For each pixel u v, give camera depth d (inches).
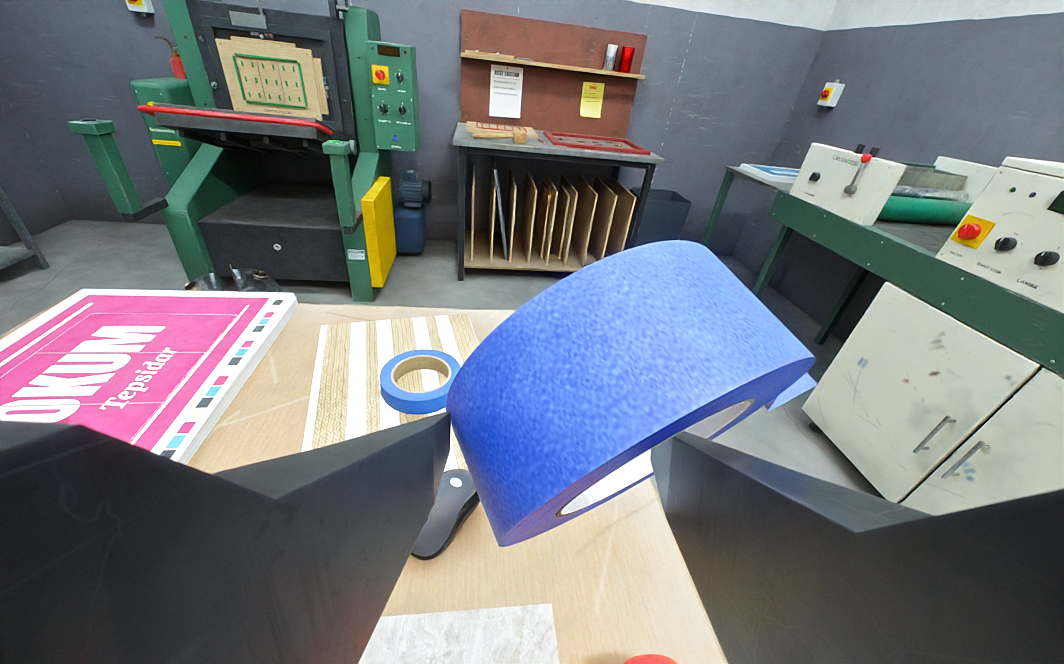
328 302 91.44
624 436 2.61
